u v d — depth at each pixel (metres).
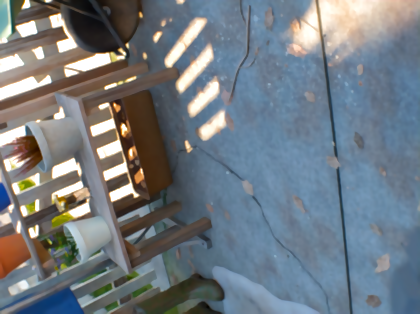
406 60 1.236
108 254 2.382
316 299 1.944
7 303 2.662
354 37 1.344
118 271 2.993
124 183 2.896
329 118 1.536
